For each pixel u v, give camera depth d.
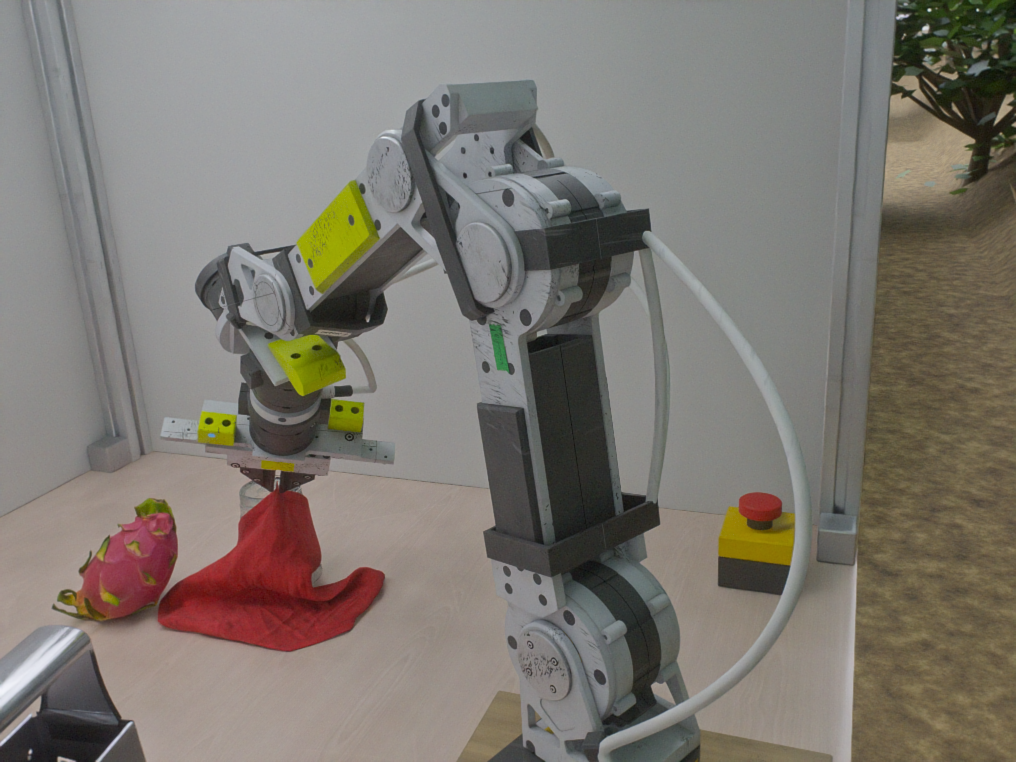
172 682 0.786
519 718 0.701
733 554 0.869
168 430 0.807
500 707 0.714
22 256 1.128
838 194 0.846
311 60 1.035
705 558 0.938
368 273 0.616
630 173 0.947
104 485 1.199
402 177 0.501
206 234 1.159
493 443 0.509
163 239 1.185
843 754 0.662
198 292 0.757
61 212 1.178
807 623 0.820
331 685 0.771
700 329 0.971
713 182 0.921
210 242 1.160
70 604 0.872
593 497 0.528
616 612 0.510
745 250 0.930
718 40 0.879
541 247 0.448
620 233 0.471
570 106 0.948
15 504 1.141
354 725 0.721
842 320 0.879
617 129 0.938
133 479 1.213
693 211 0.936
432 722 0.719
